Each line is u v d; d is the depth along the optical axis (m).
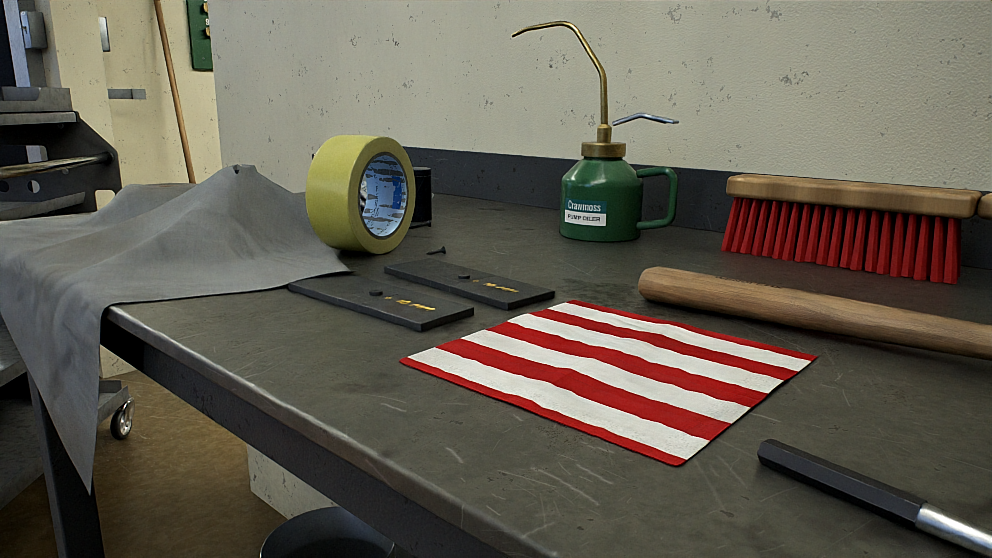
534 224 0.836
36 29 2.287
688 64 0.794
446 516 0.261
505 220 0.862
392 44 1.135
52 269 0.583
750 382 0.360
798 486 0.267
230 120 1.553
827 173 0.712
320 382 0.361
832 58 0.690
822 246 0.632
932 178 0.649
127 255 0.581
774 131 0.741
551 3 0.907
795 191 0.634
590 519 0.245
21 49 2.361
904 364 0.395
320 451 0.369
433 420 0.319
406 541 0.328
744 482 0.270
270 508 1.755
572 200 0.735
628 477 0.272
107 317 0.495
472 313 0.476
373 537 1.040
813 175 0.722
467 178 1.060
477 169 1.042
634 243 0.728
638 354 0.399
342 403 0.336
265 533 1.654
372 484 0.339
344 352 0.405
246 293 0.526
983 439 0.306
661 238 0.757
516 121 0.984
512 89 0.978
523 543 0.234
